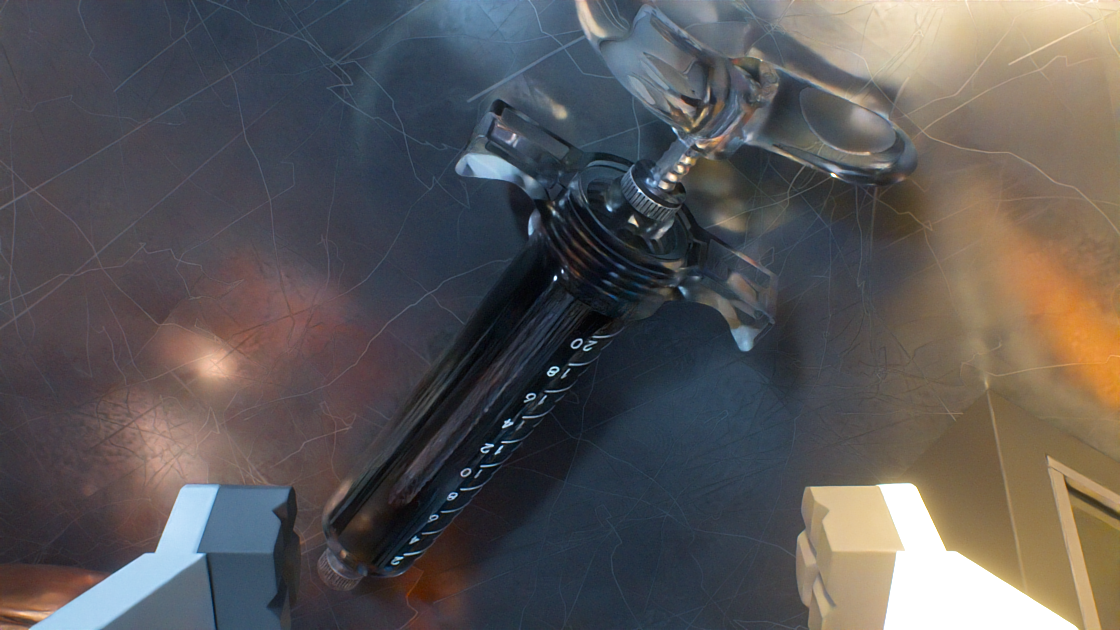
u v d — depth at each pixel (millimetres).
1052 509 226
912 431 255
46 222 259
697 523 277
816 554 181
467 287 252
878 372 249
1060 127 217
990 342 241
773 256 238
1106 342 238
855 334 245
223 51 232
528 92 228
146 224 255
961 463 241
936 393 249
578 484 276
